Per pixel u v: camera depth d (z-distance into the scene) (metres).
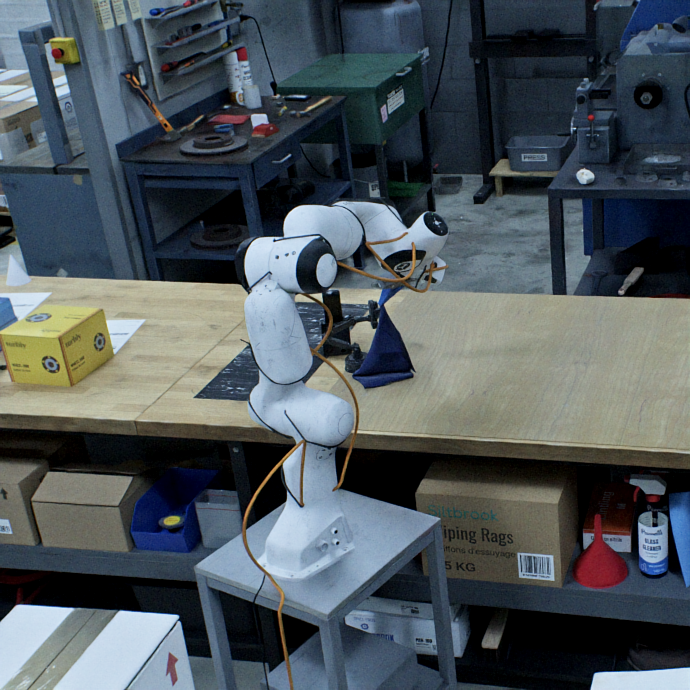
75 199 5.354
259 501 3.113
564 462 2.859
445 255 6.325
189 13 5.524
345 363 3.204
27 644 1.184
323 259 2.379
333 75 6.233
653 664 3.095
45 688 1.123
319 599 2.509
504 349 3.276
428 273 2.879
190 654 3.436
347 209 2.587
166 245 5.254
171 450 3.730
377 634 3.251
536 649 3.238
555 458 2.801
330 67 6.419
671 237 5.822
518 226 6.682
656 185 4.614
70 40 4.732
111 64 4.994
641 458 2.748
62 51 4.725
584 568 2.983
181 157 4.979
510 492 2.927
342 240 2.513
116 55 5.027
